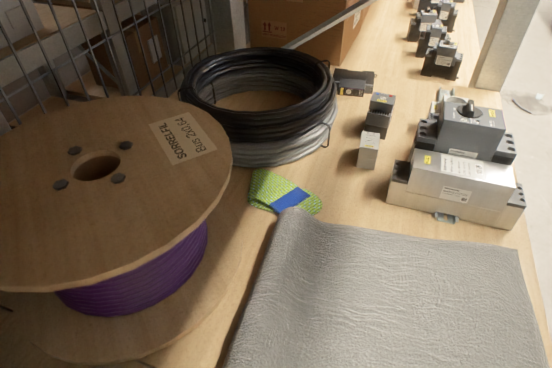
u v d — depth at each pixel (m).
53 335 0.441
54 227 0.360
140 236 0.350
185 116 0.505
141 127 0.487
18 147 0.457
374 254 0.525
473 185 0.535
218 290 0.484
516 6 0.768
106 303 0.431
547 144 1.987
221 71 0.834
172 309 0.465
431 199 0.577
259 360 0.399
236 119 0.635
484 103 0.846
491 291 0.480
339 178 0.661
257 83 0.882
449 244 0.537
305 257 0.515
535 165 1.859
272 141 0.660
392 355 0.423
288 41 1.132
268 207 0.605
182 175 0.415
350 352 0.425
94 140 0.466
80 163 0.444
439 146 0.572
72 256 0.334
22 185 0.405
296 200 0.612
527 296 0.480
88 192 0.396
